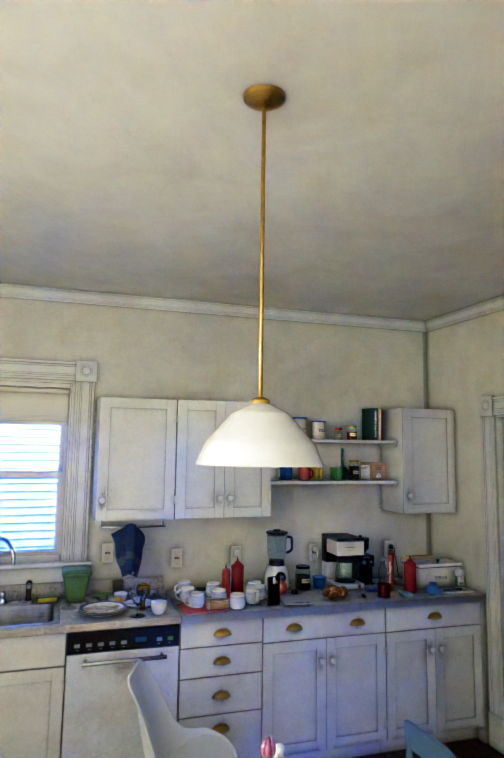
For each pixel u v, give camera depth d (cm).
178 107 177.6
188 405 377.8
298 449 148.1
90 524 382.9
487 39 146.7
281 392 432.6
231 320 426.5
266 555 416.6
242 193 237.3
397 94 169.6
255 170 217.3
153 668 328.7
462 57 153.4
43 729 309.7
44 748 309.0
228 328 425.2
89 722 316.1
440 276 348.1
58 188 235.4
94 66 159.1
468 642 391.8
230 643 343.0
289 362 437.0
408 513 418.2
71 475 381.0
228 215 260.2
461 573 408.9
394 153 203.5
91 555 381.2
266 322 434.7
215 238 289.3
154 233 283.7
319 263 326.5
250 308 427.0
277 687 349.6
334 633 363.1
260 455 144.1
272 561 400.9
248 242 294.3
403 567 426.2
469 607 393.8
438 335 461.4
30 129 191.5
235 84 165.9
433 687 379.7
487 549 395.9
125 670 324.2
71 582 357.0
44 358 384.6
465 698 386.8
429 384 469.4
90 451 385.5
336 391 446.3
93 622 320.6
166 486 368.4
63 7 138.0
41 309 387.2
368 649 369.7
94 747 315.6
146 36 147.1
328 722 356.2
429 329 471.1
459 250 302.0
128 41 149.1
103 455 358.7
